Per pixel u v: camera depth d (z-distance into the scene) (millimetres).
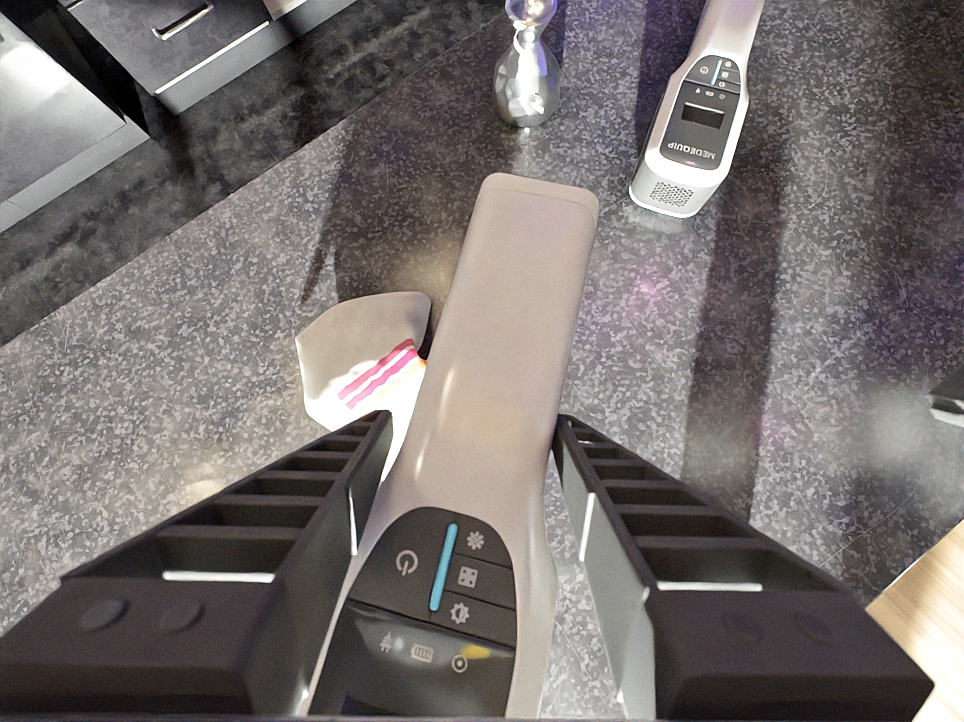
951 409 68
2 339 1181
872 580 295
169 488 332
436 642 101
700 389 329
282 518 78
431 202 374
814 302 339
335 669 100
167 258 375
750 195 361
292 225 376
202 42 1150
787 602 59
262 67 1335
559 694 290
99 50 1381
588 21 407
